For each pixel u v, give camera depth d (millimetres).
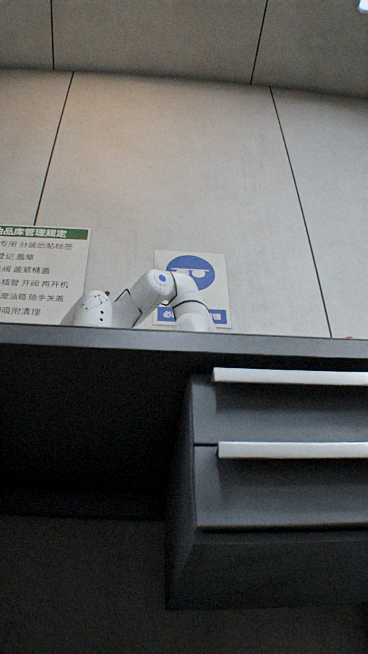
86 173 2118
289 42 2525
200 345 853
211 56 2582
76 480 1229
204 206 2069
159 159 2221
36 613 1163
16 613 1156
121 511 1258
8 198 1986
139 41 2509
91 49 2531
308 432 825
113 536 1296
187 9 2390
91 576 1231
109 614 1182
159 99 2517
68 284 1759
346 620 1222
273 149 2360
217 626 1191
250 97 2623
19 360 852
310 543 745
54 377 891
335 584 983
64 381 901
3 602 1167
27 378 892
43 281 1755
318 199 2178
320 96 2723
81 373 884
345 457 768
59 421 1008
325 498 762
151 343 845
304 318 1785
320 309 1817
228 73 2657
